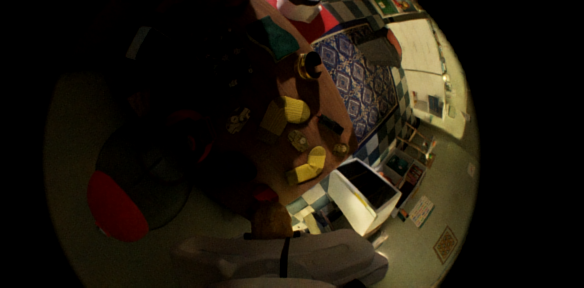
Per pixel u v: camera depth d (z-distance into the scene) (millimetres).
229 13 153
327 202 1798
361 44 708
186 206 282
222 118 275
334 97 278
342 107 292
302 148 330
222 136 294
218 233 307
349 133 331
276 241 120
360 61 893
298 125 304
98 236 52
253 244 116
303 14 250
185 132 182
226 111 269
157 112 239
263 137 294
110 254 54
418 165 971
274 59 222
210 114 267
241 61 222
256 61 226
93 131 107
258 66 232
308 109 276
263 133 289
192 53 146
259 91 258
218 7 133
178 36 163
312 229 1608
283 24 184
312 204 1752
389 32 315
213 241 119
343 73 970
